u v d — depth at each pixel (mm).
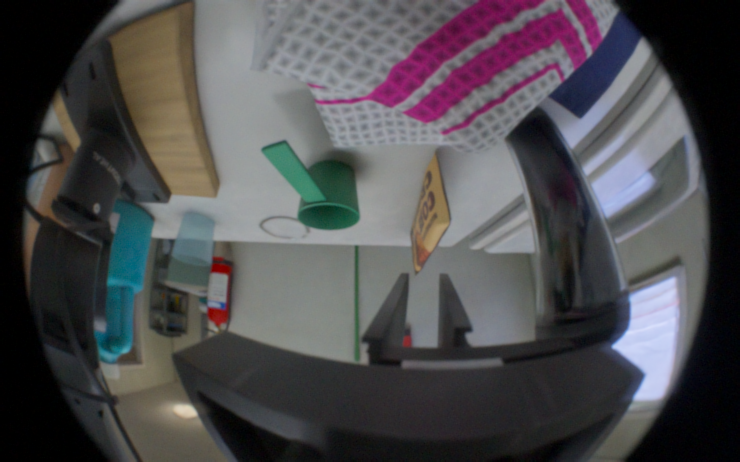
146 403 1072
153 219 237
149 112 76
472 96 85
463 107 91
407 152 169
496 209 259
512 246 371
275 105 119
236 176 185
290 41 63
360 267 1432
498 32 52
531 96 73
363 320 1318
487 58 66
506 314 1441
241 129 133
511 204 285
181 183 155
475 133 102
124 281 164
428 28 59
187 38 50
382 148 165
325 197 156
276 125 135
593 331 55
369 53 72
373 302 1365
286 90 109
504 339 1369
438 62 75
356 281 1300
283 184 205
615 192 164
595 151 129
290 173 127
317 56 71
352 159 177
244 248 1364
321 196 153
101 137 55
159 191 143
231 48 72
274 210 253
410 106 96
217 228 293
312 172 175
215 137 134
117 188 84
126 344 144
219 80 90
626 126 77
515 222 287
